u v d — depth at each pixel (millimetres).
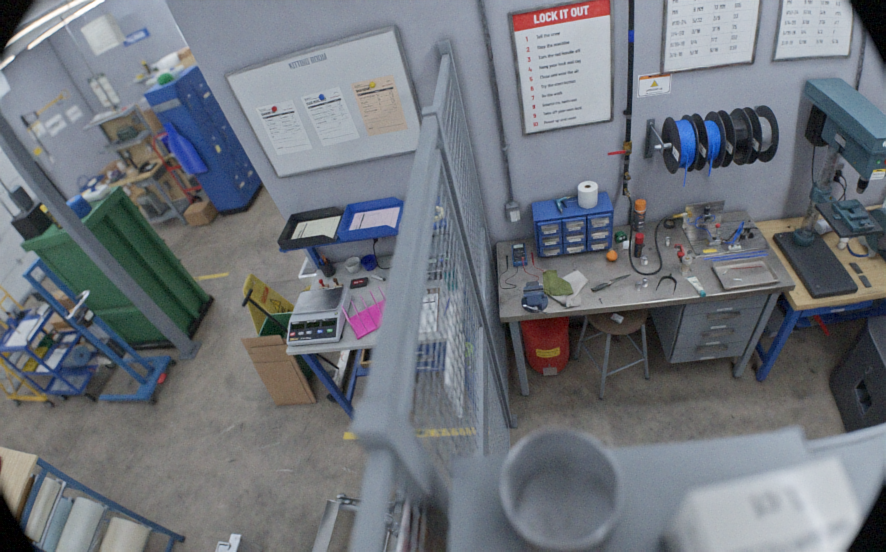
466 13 1781
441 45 1826
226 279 4671
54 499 1935
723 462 630
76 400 3842
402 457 637
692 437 2398
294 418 3159
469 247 1677
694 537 447
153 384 3602
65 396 3835
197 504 2805
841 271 1964
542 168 2288
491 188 2398
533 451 621
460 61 1928
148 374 3702
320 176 2416
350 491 2663
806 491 409
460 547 641
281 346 2946
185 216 5652
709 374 2642
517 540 630
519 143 2196
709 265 2148
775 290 1964
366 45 1883
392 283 798
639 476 652
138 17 5972
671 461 654
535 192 2397
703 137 1840
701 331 2280
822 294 1919
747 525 407
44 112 6149
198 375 3709
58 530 2108
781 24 1652
